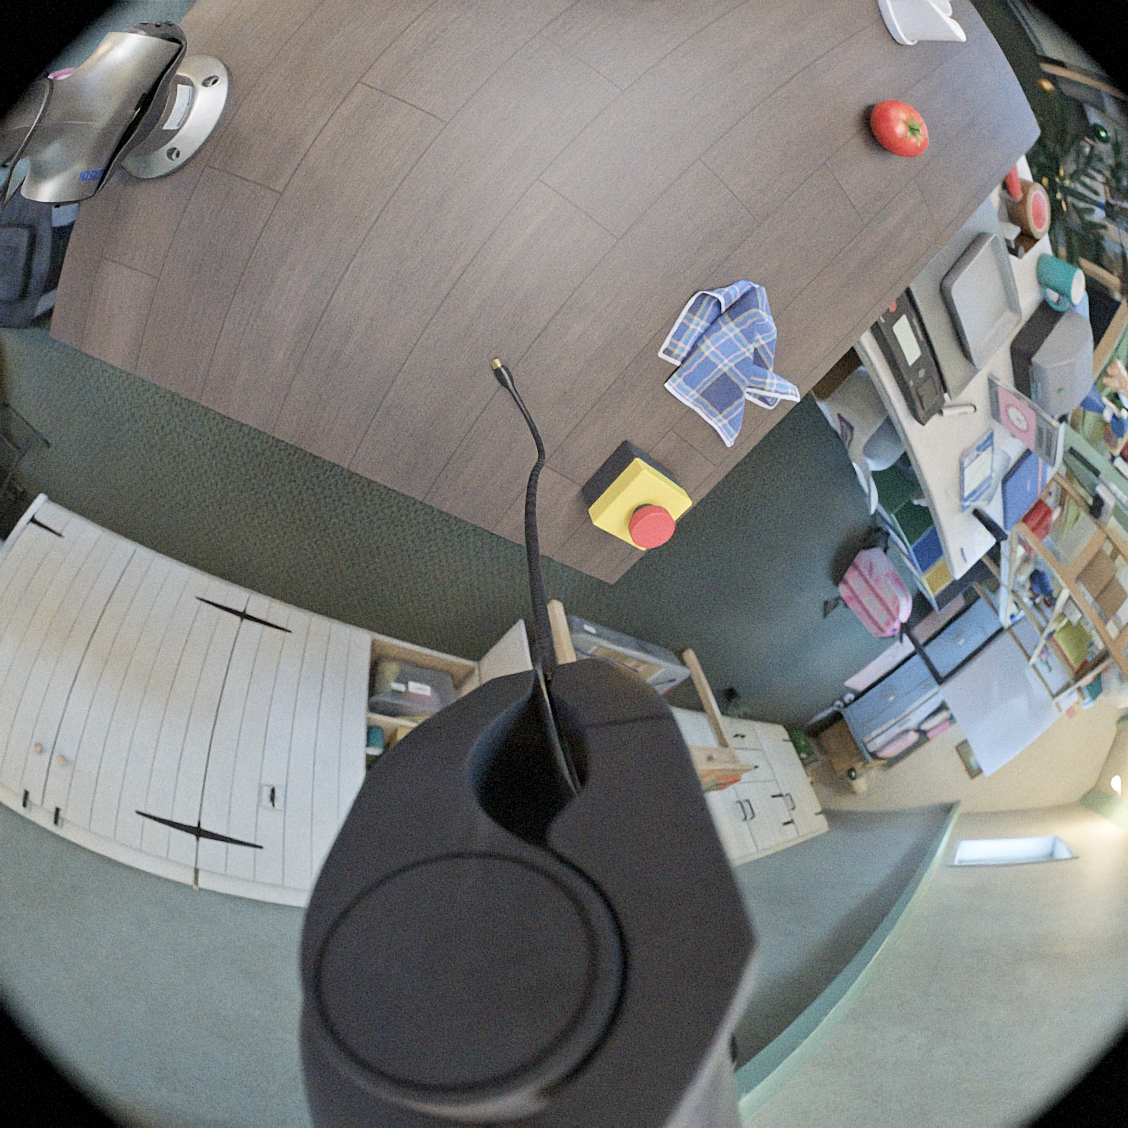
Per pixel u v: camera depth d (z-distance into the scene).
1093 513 0.772
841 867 1.985
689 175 0.247
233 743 1.080
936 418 0.638
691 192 0.257
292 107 0.148
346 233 0.233
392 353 0.308
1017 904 0.818
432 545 1.559
